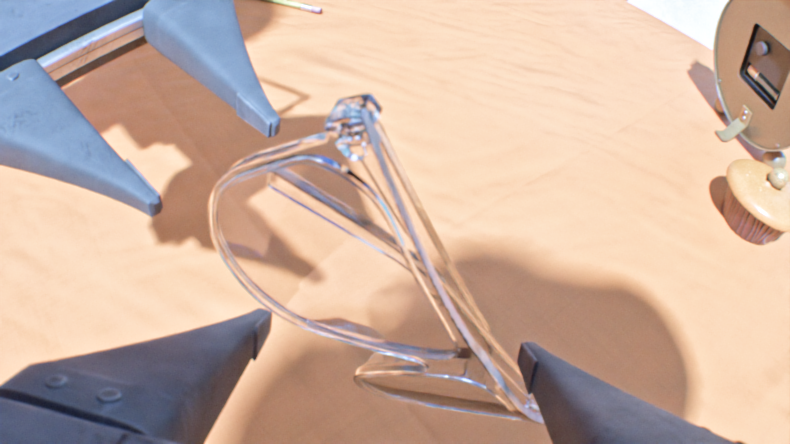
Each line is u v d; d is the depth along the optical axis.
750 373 0.280
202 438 0.101
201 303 0.280
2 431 0.061
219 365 0.112
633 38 0.599
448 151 0.395
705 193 0.398
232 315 0.277
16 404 0.068
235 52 0.184
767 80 0.410
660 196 0.388
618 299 0.312
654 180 0.401
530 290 0.311
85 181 0.148
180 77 0.432
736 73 0.446
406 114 0.422
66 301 0.268
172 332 0.265
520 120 0.435
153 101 0.404
